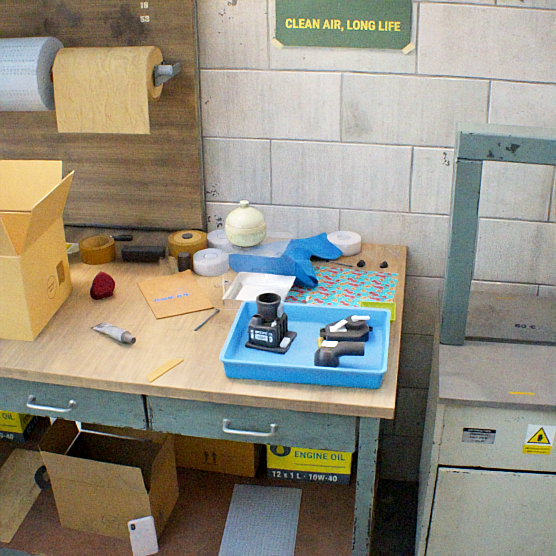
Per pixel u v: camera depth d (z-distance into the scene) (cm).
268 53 209.4
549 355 193.2
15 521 221.5
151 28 206.7
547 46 194.2
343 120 213.7
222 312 192.1
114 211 233.6
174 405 170.0
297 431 167.0
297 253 218.4
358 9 199.0
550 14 190.3
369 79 207.3
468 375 186.4
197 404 168.7
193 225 230.8
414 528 244.1
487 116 205.9
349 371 159.3
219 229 235.3
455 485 189.8
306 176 222.9
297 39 205.5
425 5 195.7
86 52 192.2
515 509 190.1
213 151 224.6
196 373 168.0
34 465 245.4
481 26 195.3
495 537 195.4
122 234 236.2
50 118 223.8
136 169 226.2
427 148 212.9
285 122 217.0
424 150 213.2
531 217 215.7
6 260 171.3
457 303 193.3
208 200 232.1
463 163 177.4
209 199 231.6
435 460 189.4
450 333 197.3
